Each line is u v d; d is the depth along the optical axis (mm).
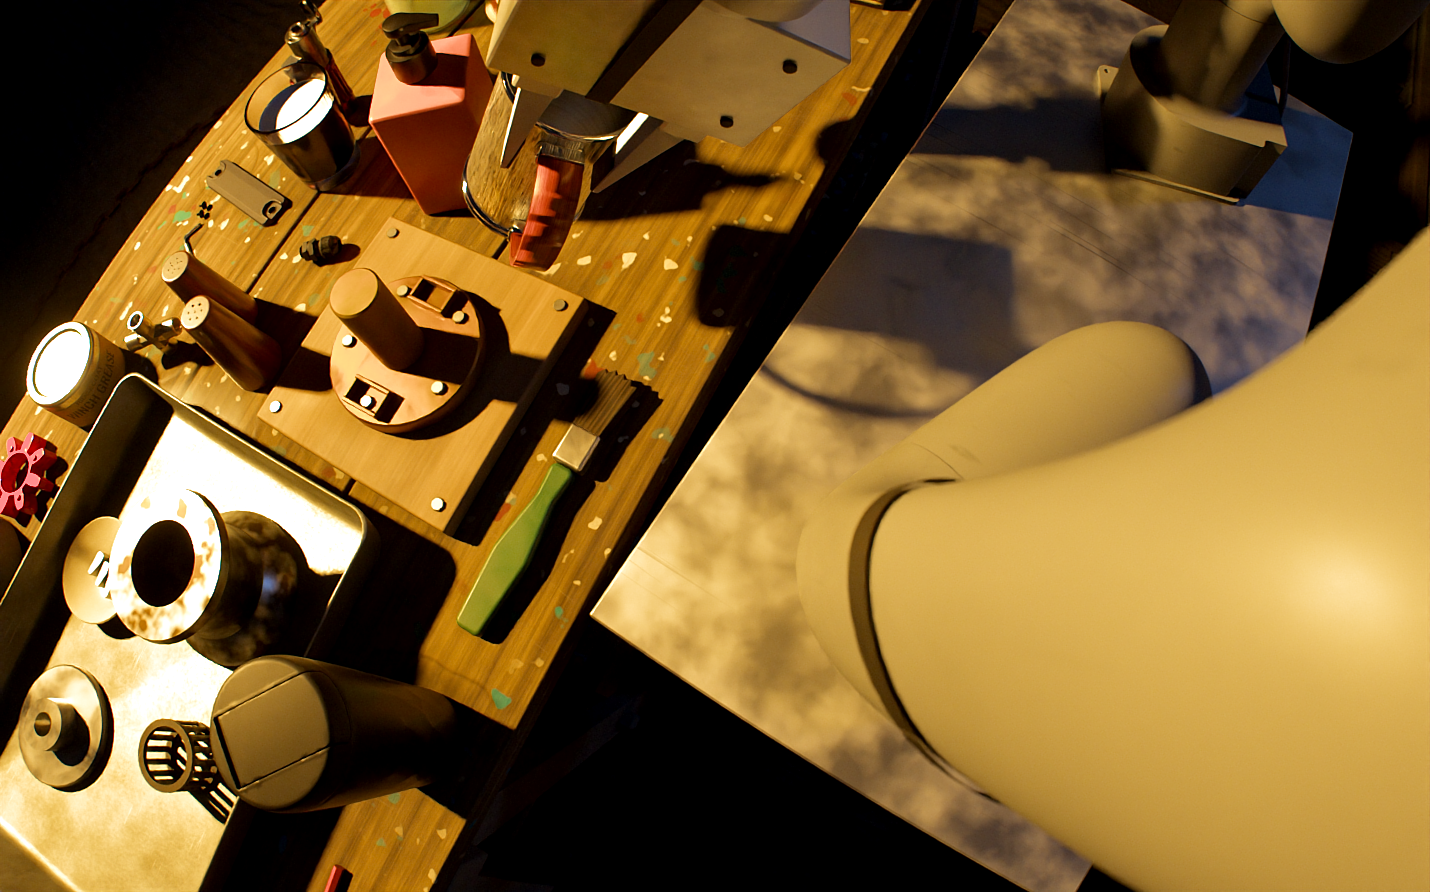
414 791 495
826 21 296
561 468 551
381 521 559
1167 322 556
